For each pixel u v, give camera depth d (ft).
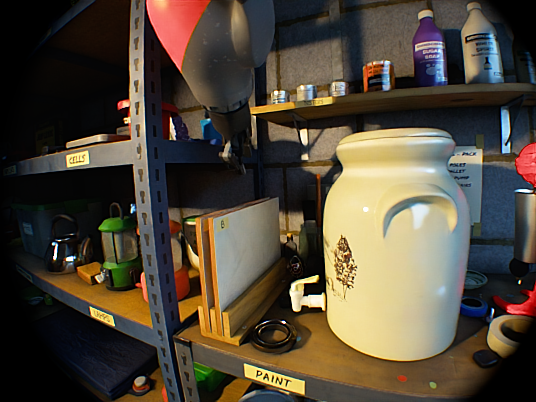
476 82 1.614
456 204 1.081
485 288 1.726
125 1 1.668
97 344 2.720
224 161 1.564
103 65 2.657
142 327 1.521
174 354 1.465
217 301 1.335
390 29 2.104
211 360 1.320
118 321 1.623
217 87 1.172
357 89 2.274
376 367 1.115
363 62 2.227
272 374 1.174
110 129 3.611
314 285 2.026
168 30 0.936
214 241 1.301
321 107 1.969
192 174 3.084
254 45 0.973
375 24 2.146
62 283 2.048
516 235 1.423
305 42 2.404
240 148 1.621
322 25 2.323
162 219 1.423
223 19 0.904
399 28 2.075
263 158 2.701
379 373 1.075
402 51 2.092
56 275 2.214
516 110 1.798
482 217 1.988
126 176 3.558
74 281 2.108
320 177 2.489
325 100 1.883
